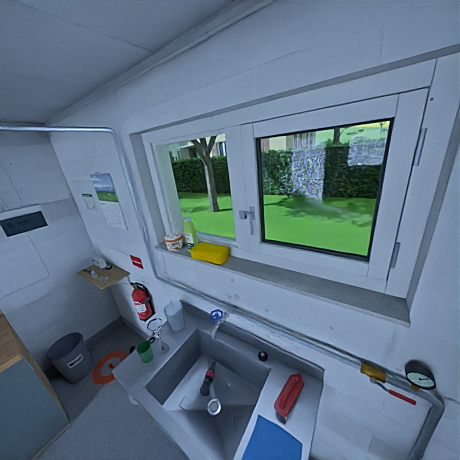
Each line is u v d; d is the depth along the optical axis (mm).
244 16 534
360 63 449
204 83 683
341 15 439
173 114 810
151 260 1318
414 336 593
